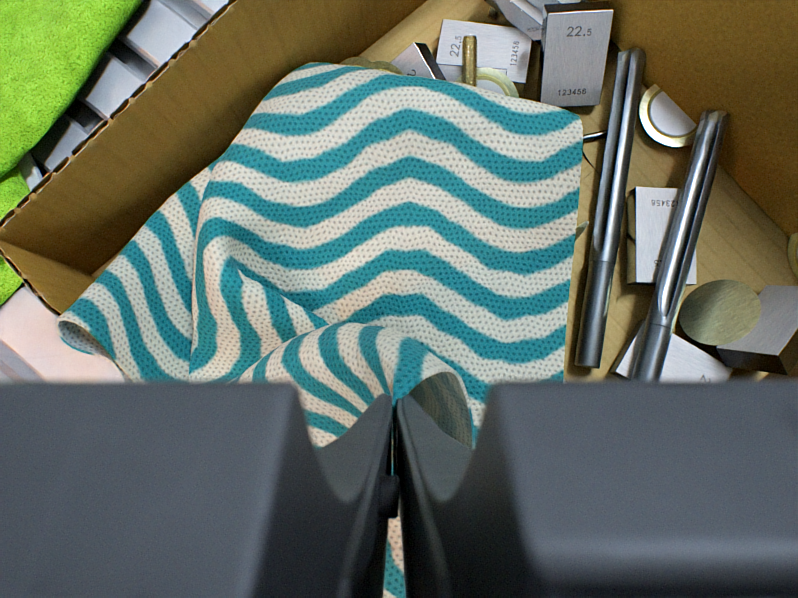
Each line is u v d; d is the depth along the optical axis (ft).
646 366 0.741
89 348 0.685
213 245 0.683
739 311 0.763
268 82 0.768
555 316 0.733
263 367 0.644
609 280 0.779
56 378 0.829
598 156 0.829
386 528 0.410
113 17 0.851
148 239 0.749
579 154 0.710
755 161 0.786
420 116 0.700
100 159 0.666
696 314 0.790
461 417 0.596
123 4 0.854
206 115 0.734
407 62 0.769
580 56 0.778
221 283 0.688
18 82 0.835
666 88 0.818
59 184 0.654
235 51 0.677
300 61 0.780
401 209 0.733
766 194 0.800
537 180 0.715
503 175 0.713
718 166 0.827
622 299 0.811
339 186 0.728
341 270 0.754
